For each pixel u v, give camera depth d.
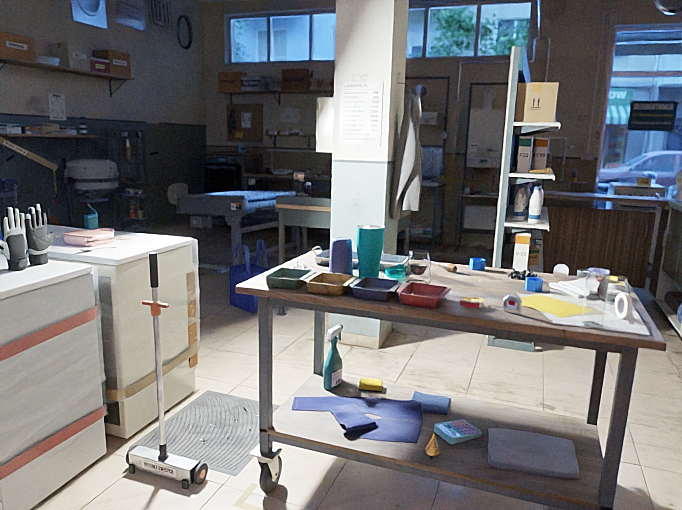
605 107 6.499
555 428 2.053
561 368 3.358
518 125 3.367
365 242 1.862
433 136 7.124
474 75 6.799
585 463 1.829
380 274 2.049
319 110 3.446
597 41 6.255
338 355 2.330
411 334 3.889
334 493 2.109
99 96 6.248
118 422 2.403
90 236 2.443
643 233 4.779
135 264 2.352
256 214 7.707
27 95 5.371
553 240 5.056
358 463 2.311
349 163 3.403
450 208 7.231
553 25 6.382
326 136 3.463
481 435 1.982
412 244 7.332
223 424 2.589
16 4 5.156
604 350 1.532
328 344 3.656
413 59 7.019
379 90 3.242
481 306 1.659
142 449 2.225
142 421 2.501
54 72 5.640
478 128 6.592
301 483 2.166
